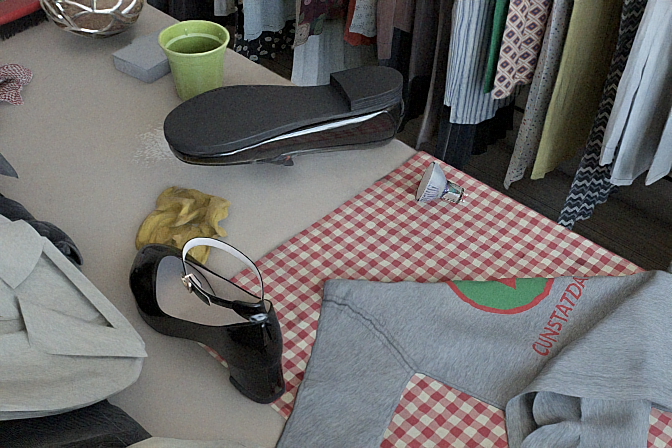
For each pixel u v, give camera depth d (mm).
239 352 679
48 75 1140
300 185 958
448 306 798
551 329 779
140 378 740
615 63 1578
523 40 1737
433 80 1928
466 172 2337
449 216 916
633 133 1601
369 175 974
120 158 995
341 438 689
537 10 1696
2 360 598
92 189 948
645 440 682
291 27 2583
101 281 834
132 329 708
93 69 1154
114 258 860
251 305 655
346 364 750
